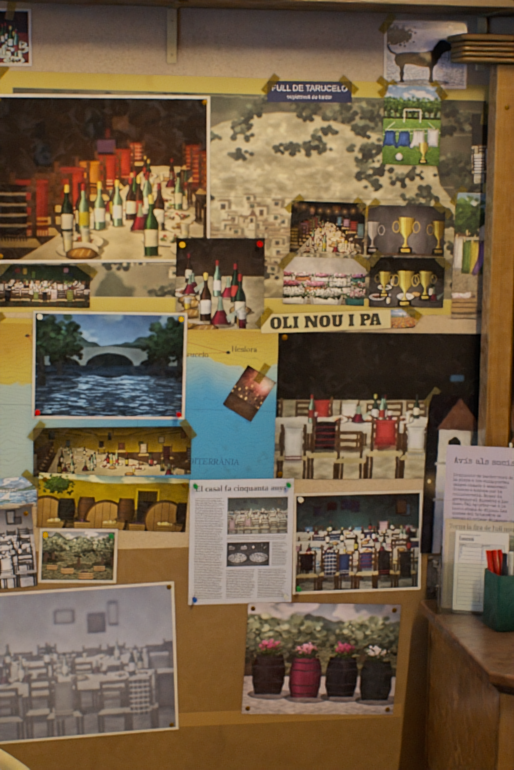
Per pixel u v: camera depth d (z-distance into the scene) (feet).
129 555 10.512
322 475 10.648
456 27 10.393
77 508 10.406
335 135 10.359
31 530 10.374
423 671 10.957
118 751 10.679
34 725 10.559
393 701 10.947
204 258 10.319
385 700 10.936
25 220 10.105
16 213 10.090
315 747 10.903
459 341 10.678
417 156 10.461
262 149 10.294
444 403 10.716
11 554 10.377
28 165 10.064
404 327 10.600
